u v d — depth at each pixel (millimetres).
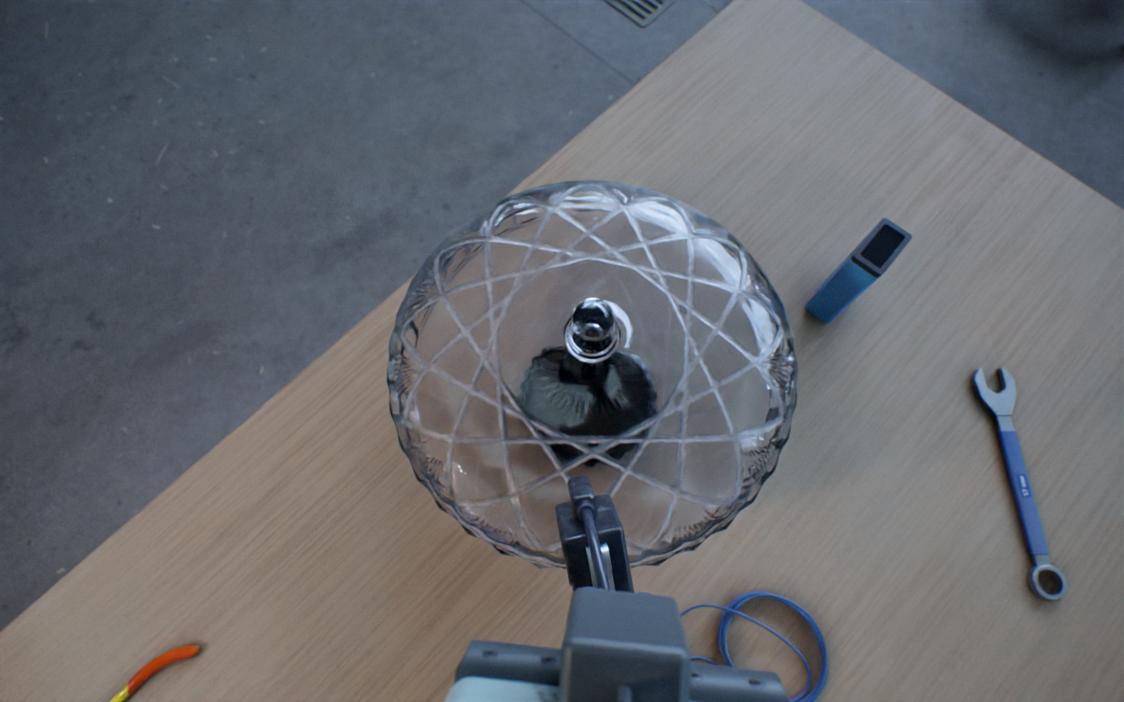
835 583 511
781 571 514
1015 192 630
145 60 1805
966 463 541
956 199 629
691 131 662
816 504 532
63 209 1640
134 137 1713
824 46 697
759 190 636
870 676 488
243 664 499
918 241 614
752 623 502
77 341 1513
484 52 1790
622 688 145
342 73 1774
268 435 561
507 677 170
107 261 1585
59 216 1633
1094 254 605
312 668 497
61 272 1577
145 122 1730
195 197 1644
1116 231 613
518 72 1763
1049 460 540
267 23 1843
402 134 1699
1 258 1595
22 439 1434
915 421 554
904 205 627
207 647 504
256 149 1692
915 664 490
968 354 574
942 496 532
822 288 547
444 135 1695
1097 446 544
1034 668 487
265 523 535
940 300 592
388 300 603
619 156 654
